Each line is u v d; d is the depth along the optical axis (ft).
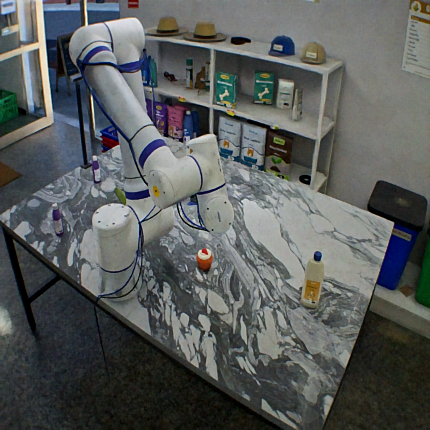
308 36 8.645
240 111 9.052
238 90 10.357
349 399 6.663
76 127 16.236
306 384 4.069
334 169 9.581
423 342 7.649
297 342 4.525
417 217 7.335
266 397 3.943
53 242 5.831
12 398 6.288
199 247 5.879
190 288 5.189
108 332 7.730
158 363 7.219
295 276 5.439
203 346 4.448
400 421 6.235
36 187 12.174
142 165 3.646
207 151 3.750
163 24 9.693
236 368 4.224
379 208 7.567
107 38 4.094
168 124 10.647
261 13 9.092
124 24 4.265
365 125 8.667
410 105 7.841
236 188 7.290
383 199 7.814
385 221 6.617
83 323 7.867
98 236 4.589
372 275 5.486
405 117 8.013
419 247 8.915
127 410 6.397
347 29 8.037
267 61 9.526
